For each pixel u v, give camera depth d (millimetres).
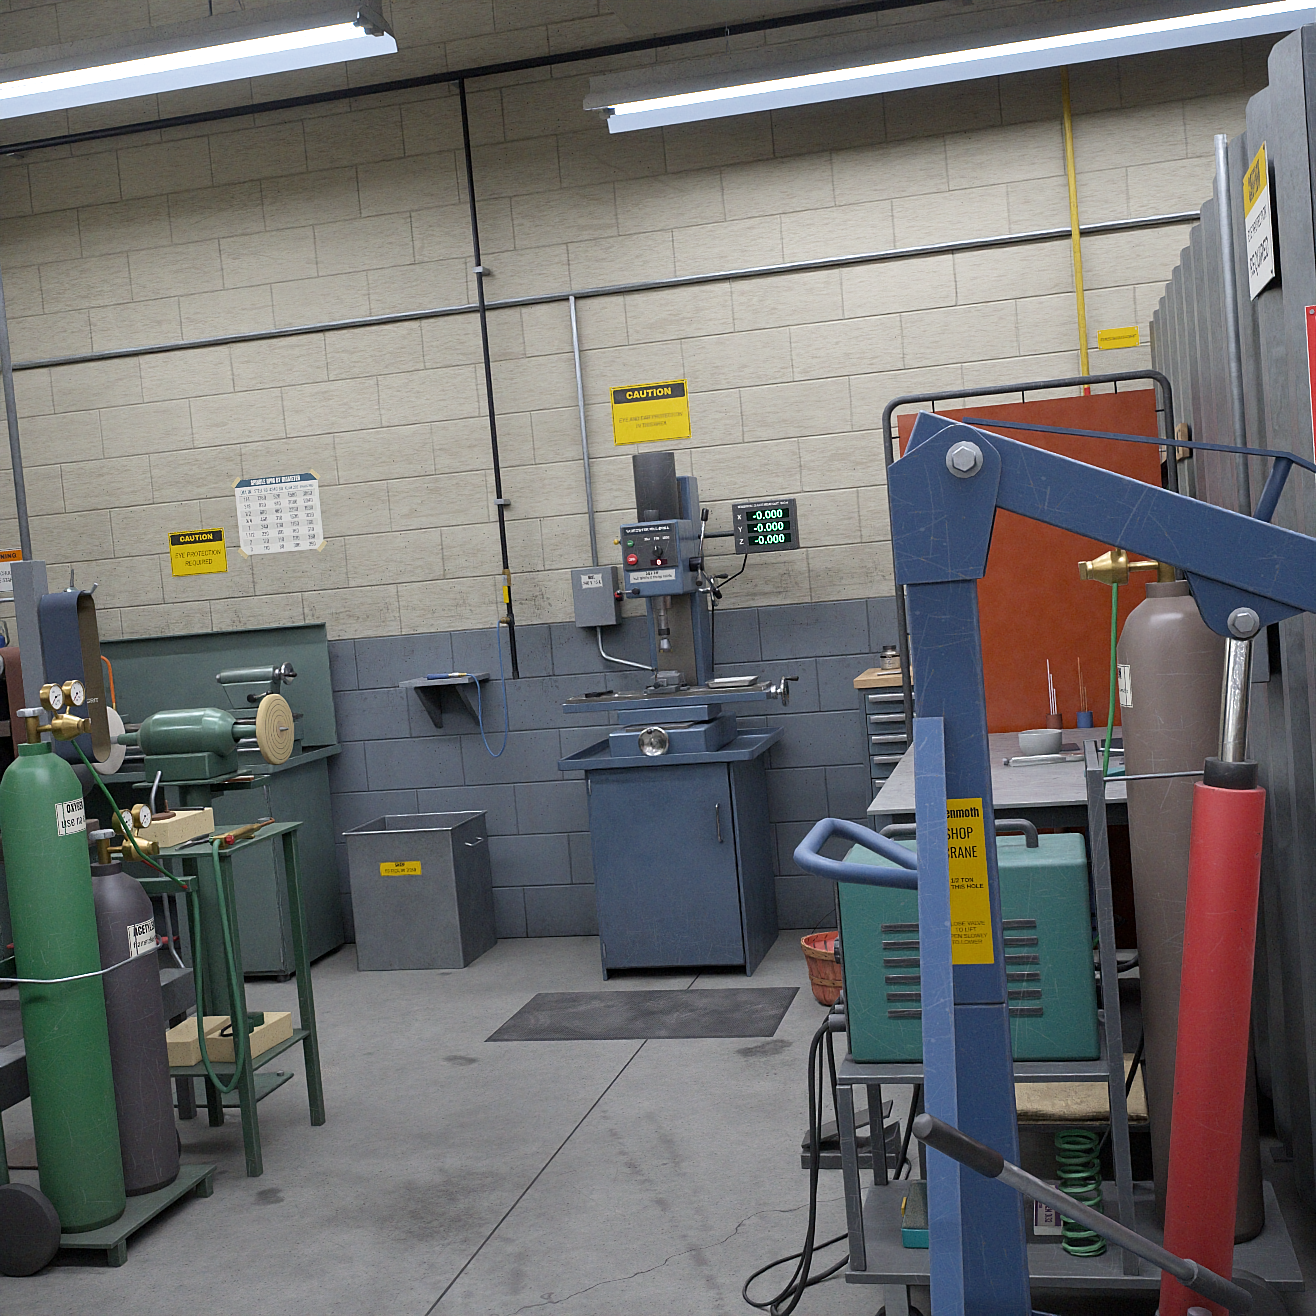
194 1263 3561
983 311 5897
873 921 2848
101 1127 3643
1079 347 5830
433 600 6466
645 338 6190
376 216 6400
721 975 5636
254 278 6537
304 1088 4757
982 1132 1999
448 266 6347
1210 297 3641
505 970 5977
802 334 6053
